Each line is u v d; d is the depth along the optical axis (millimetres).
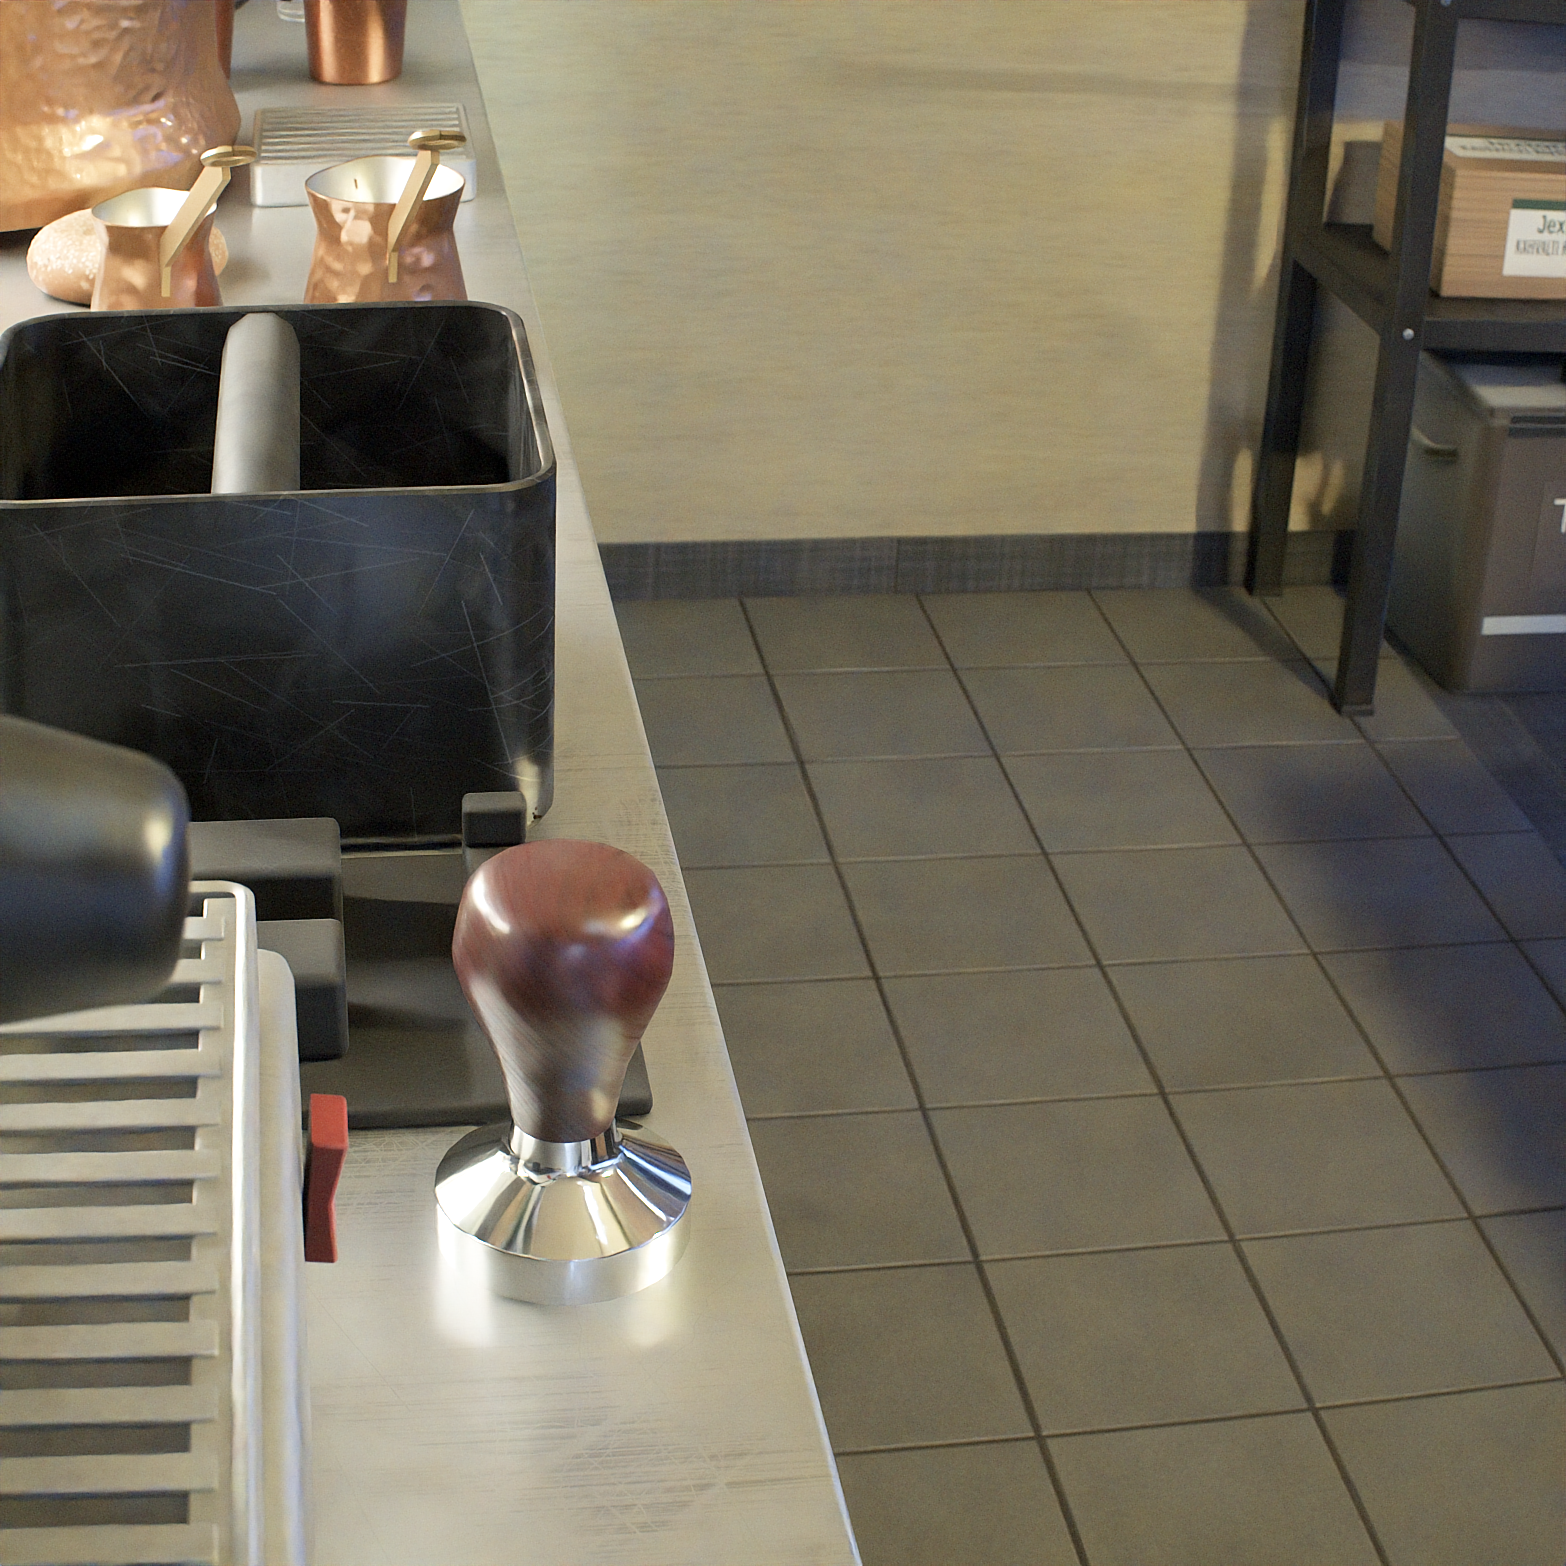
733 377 3011
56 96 1205
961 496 3117
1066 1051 2318
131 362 830
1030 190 2960
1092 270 3014
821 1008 2366
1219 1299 2019
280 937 647
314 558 702
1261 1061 2312
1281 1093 2269
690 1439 539
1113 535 3161
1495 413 2824
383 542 703
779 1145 2182
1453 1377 1938
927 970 2428
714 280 2956
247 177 1350
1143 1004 2389
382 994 671
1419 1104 2258
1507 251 2770
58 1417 355
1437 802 2748
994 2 2856
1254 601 3182
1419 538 3029
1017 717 2884
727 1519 518
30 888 265
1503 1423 1890
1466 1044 2343
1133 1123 2225
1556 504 2886
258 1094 456
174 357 831
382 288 1071
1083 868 2601
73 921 267
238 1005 449
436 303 837
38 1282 380
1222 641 3077
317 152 1313
